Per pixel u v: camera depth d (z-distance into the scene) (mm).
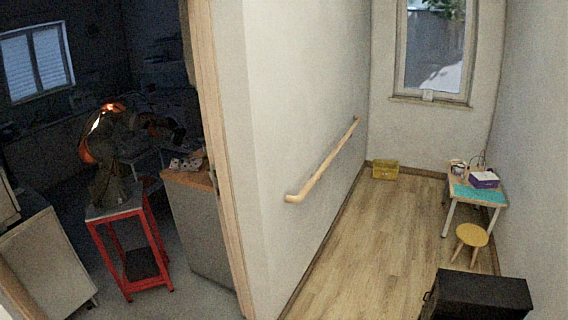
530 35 1578
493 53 2364
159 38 3923
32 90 3497
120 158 2727
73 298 1552
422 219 2541
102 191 1545
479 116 2696
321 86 1652
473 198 1976
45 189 3377
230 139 1115
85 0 3787
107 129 1622
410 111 3063
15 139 2833
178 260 2235
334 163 2197
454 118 2847
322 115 1748
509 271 1546
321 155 1854
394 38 2810
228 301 1856
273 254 1401
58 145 3450
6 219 1156
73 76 3995
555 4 1094
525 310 1015
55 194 3280
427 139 3095
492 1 2148
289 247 1593
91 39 4109
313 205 1873
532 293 1131
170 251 2336
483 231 1891
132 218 2790
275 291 1513
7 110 3042
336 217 2549
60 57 3821
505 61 2245
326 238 2335
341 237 2422
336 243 2357
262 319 1629
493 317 1276
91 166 4073
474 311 1315
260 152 1121
